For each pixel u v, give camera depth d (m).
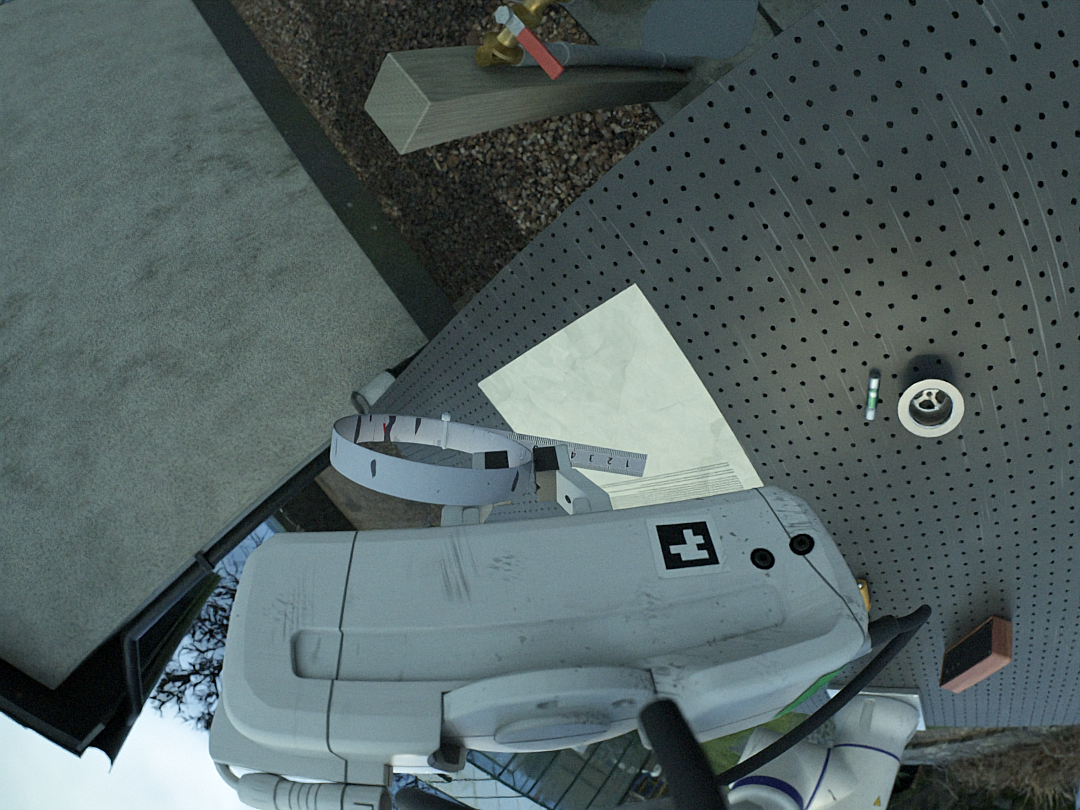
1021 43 0.141
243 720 0.081
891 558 0.486
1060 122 0.152
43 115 0.944
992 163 0.211
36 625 0.753
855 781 0.529
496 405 0.840
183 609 2.494
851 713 0.654
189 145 1.404
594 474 0.785
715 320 0.472
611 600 0.116
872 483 0.451
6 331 0.862
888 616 0.111
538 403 0.758
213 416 1.335
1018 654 0.393
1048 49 0.127
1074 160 0.158
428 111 0.407
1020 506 0.324
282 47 1.594
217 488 1.290
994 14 0.142
